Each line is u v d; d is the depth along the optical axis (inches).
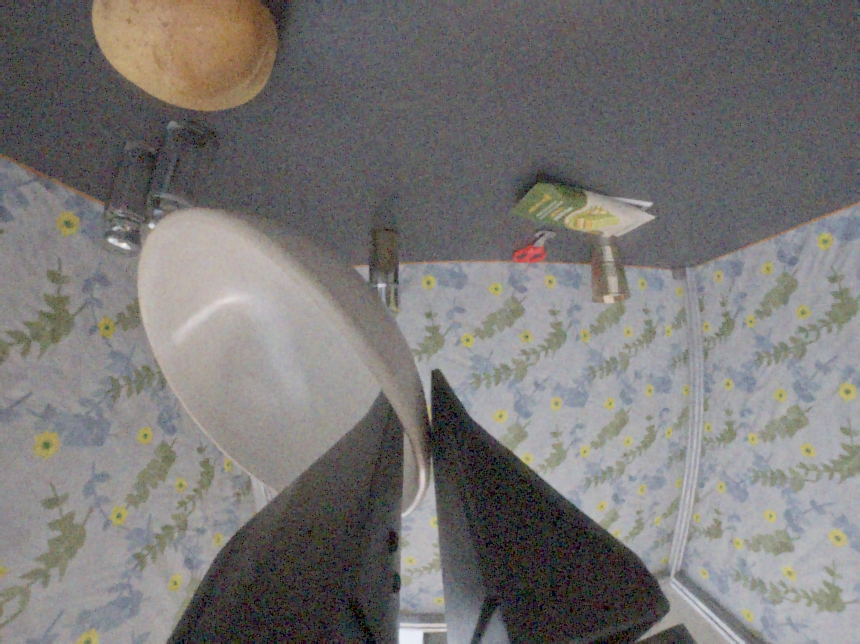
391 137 8.41
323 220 14.08
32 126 3.41
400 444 2.92
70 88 3.13
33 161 4.34
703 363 19.92
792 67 3.15
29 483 4.36
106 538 6.49
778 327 12.36
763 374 13.51
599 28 3.97
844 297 7.94
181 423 12.88
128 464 8.64
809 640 6.01
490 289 21.80
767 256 12.87
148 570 7.85
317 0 3.44
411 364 2.77
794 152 5.56
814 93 3.45
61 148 4.45
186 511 11.56
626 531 19.39
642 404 20.75
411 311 21.63
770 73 3.53
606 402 20.82
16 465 4.11
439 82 6.14
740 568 11.85
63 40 2.25
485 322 21.53
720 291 17.85
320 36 4.30
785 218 9.85
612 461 20.25
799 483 9.56
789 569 8.56
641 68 4.74
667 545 19.00
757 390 13.93
